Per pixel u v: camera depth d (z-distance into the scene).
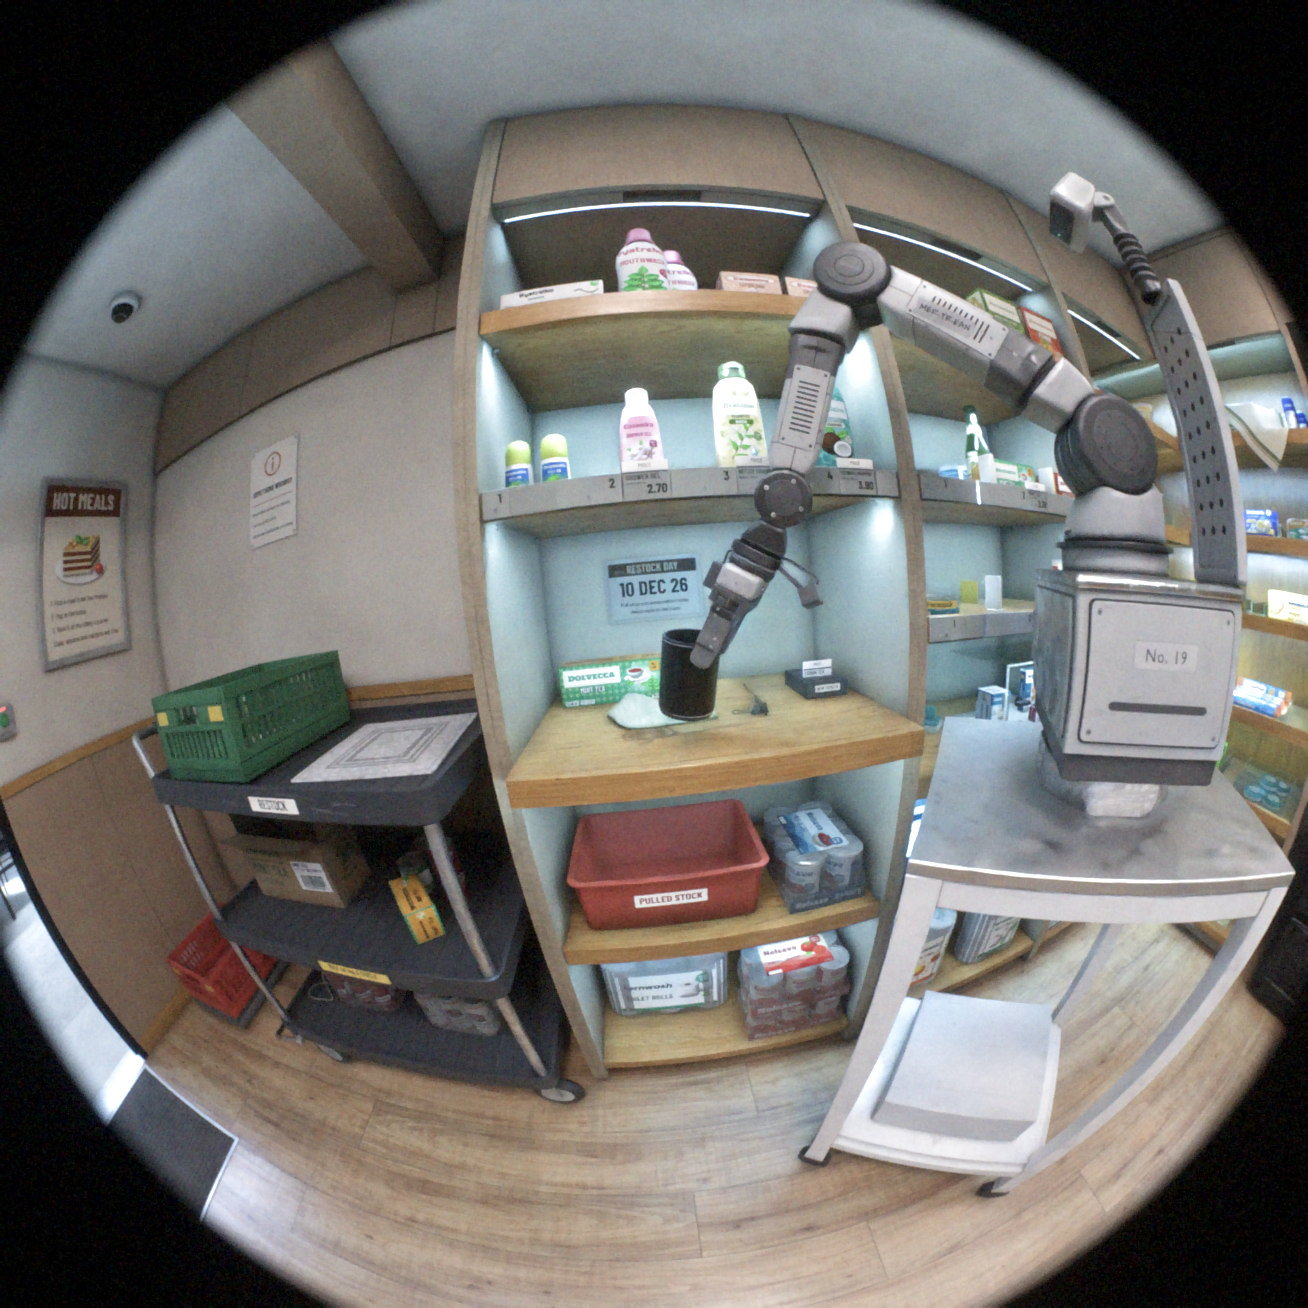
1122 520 0.269
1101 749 0.268
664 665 0.619
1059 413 0.299
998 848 0.308
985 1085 0.387
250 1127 0.314
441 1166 0.465
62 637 0.421
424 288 0.793
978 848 0.317
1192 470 0.191
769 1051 0.851
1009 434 0.875
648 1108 0.710
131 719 0.741
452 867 0.544
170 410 0.722
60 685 0.413
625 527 0.928
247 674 0.807
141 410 0.602
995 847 0.311
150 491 0.772
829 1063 0.773
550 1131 0.629
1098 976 0.660
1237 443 0.343
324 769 0.615
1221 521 0.158
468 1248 0.254
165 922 0.666
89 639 0.548
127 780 0.678
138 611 0.790
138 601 0.788
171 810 0.498
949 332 0.338
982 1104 0.352
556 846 0.815
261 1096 0.437
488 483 0.595
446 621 0.995
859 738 0.601
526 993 0.911
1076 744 0.285
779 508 0.505
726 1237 0.340
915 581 0.612
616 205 0.514
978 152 0.336
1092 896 0.223
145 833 0.709
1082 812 0.310
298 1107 0.471
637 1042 0.846
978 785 0.421
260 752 0.587
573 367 0.699
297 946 0.553
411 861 0.832
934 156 0.417
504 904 0.804
